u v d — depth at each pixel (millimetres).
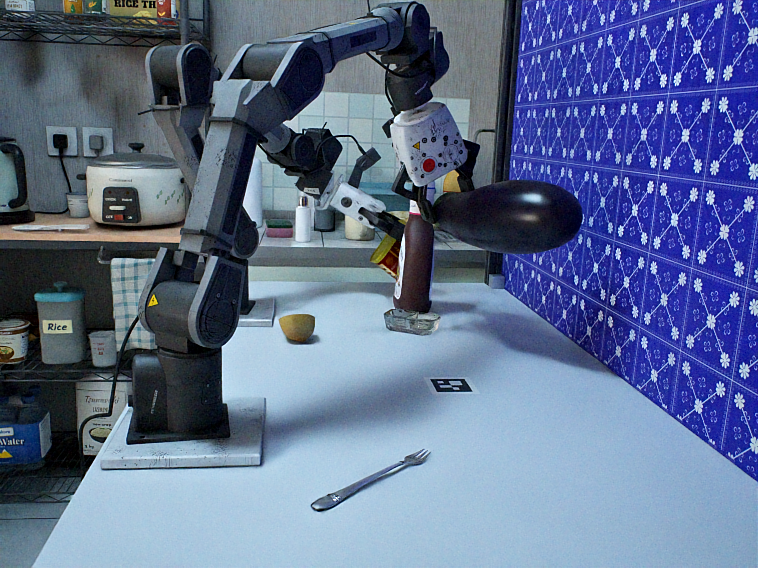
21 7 1775
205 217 694
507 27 1391
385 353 1029
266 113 720
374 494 632
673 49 837
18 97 1990
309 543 554
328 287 1439
